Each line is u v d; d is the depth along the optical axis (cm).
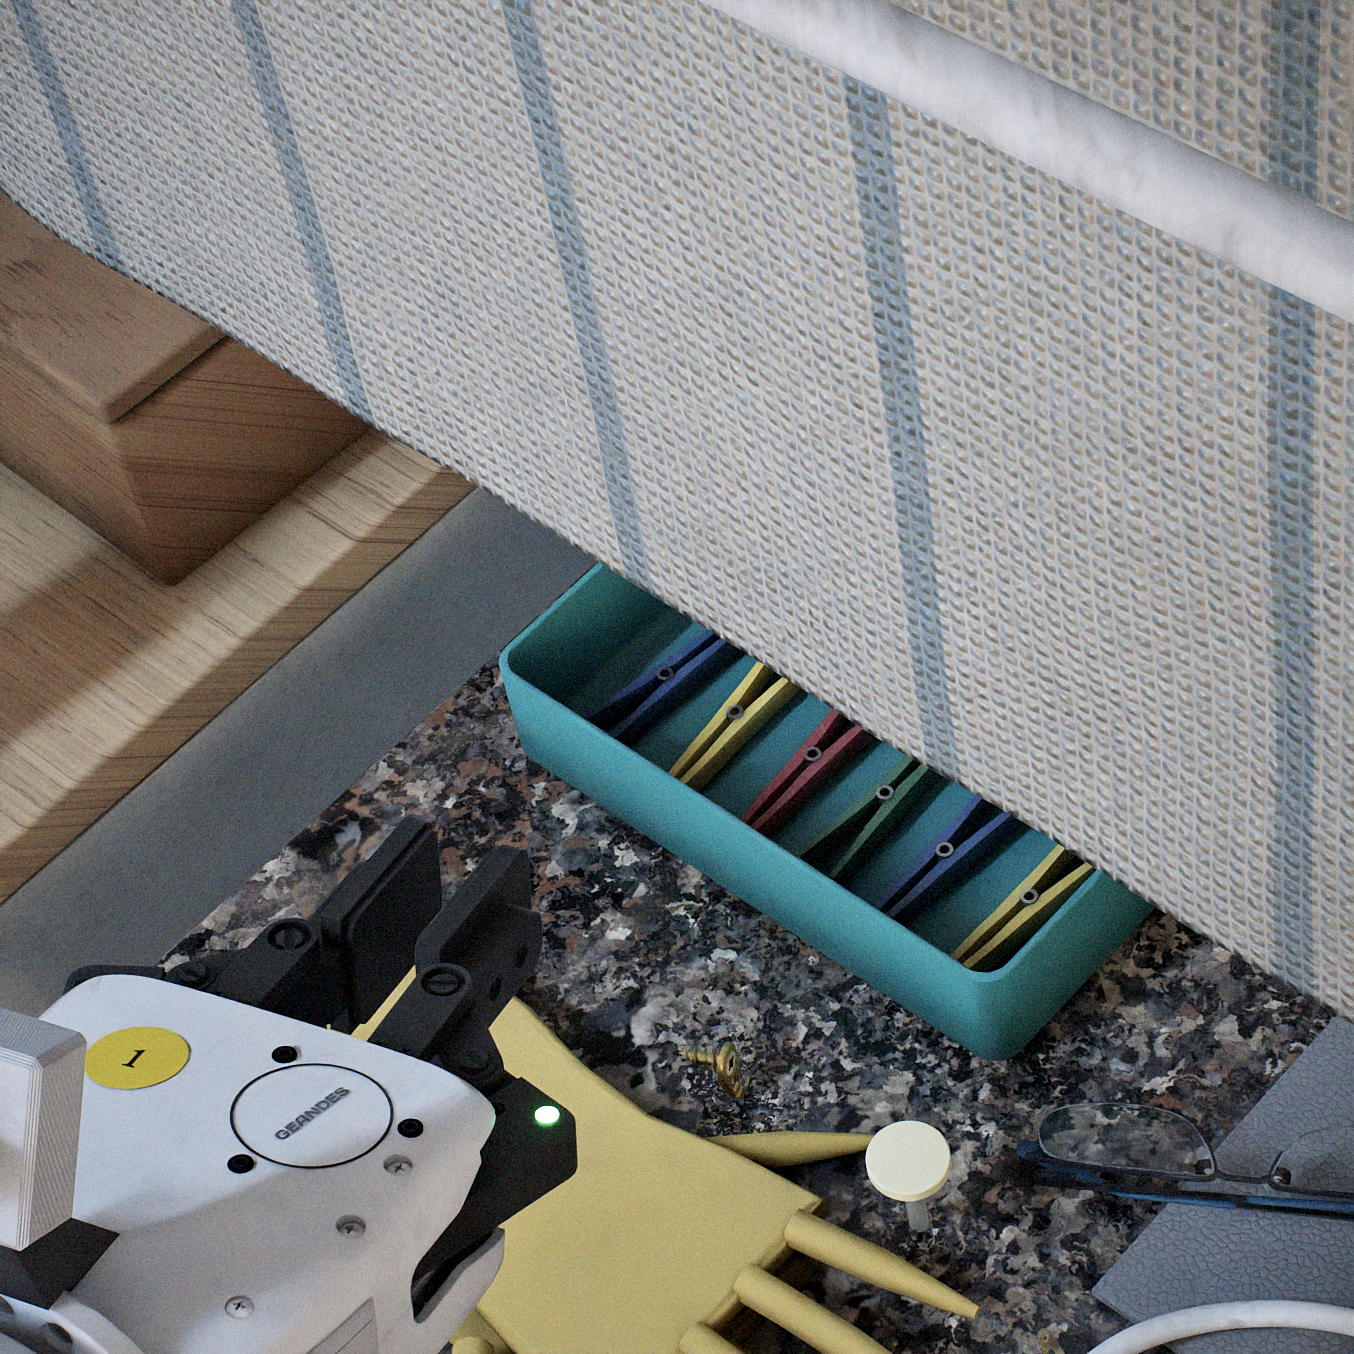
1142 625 62.2
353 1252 66.3
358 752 136.5
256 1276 65.5
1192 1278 105.0
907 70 41.2
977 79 40.7
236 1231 66.3
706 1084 111.9
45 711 126.7
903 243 59.6
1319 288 38.3
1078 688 65.5
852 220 60.1
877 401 63.6
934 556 65.8
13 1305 63.6
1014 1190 108.0
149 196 80.4
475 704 122.9
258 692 129.8
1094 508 60.6
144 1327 64.4
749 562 71.5
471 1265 70.0
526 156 66.9
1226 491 57.4
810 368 64.5
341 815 120.6
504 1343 106.0
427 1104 69.5
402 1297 67.5
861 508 66.5
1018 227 57.0
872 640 69.7
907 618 68.1
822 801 117.8
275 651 129.4
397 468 131.8
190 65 74.5
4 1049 59.7
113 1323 64.4
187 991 72.5
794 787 117.0
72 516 132.6
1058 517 61.7
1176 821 66.1
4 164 85.1
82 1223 63.2
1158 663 62.8
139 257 82.9
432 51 66.7
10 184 85.7
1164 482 58.5
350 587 131.0
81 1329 63.1
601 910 116.6
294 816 135.3
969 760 70.3
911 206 58.7
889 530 66.3
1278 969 67.1
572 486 74.9
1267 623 59.4
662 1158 107.9
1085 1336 104.7
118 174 80.7
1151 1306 104.6
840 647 70.9
